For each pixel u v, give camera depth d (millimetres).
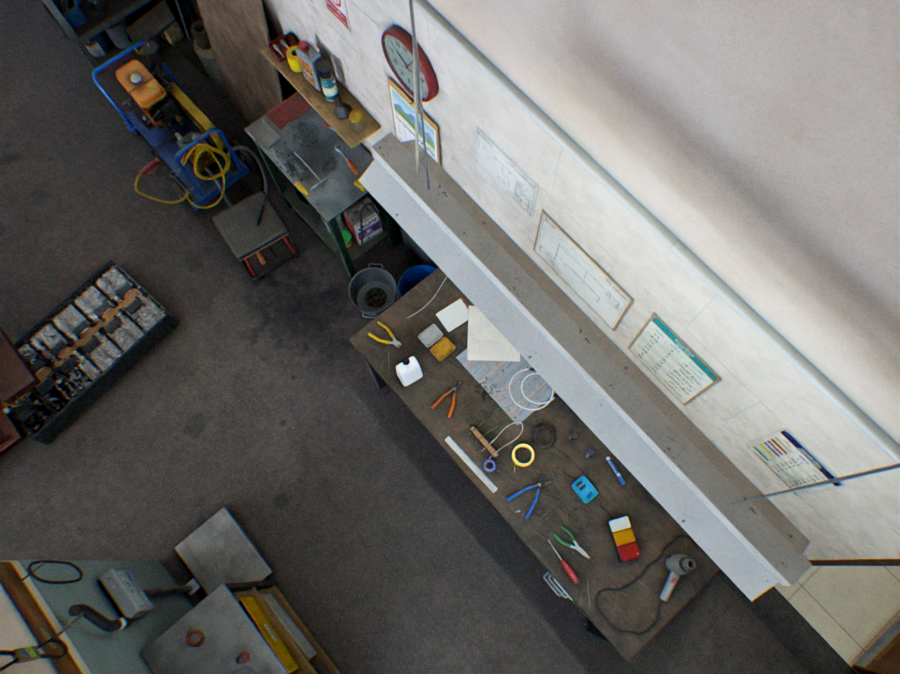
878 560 2164
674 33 1407
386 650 3644
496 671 3611
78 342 4017
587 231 2253
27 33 4829
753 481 2514
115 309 4076
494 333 3251
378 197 1638
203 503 3875
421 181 1572
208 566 3699
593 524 2994
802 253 1534
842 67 1162
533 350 1512
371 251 4326
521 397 3160
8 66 4749
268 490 3893
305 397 4051
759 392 2058
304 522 3840
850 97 1187
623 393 1422
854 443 1841
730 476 1424
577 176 2070
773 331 1802
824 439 1945
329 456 3947
